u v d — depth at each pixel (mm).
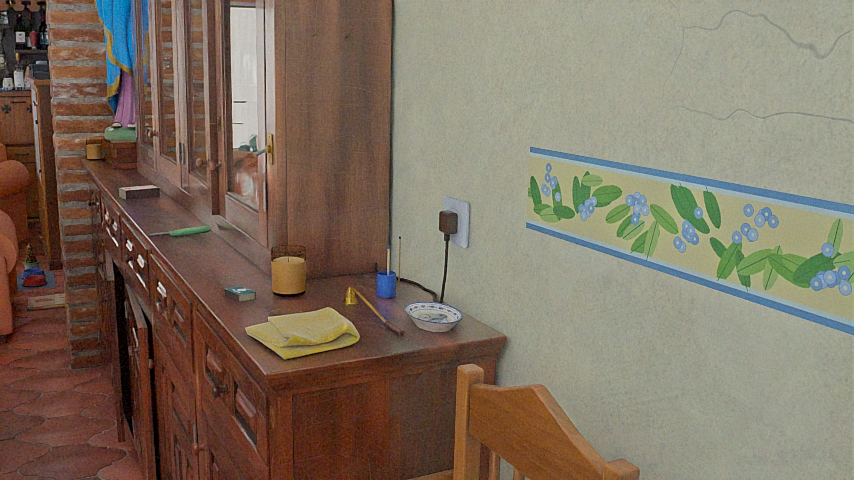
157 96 2684
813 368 860
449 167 1524
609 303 1151
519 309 1354
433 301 1552
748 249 925
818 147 835
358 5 1620
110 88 3272
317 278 1699
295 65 1585
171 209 2421
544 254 1280
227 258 1849
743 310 939
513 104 1322
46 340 4101
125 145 3235
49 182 5321
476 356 1369
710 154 965
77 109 3504
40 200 5793
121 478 2779
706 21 953
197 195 2211
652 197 1057
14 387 3508
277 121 1591
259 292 1588
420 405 1351
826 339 844
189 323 1770
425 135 1598
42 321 4391
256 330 1312
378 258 1755
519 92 1305
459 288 1527
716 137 955
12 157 6523
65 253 3599
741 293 939
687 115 993
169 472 2250
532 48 1264
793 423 888
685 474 1042
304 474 1275
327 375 1234
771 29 873
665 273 1048
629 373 1124
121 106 3314
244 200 1860
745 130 916
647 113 1054
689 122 991
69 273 3626
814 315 854
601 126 1136
